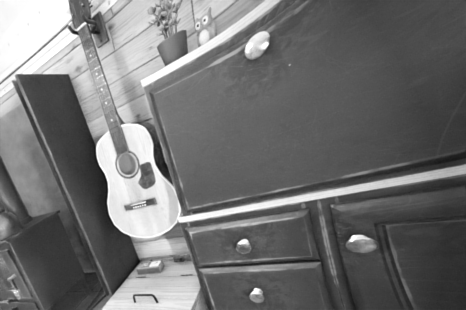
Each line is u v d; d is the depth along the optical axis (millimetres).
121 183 1146
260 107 678
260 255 830
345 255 731
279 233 778
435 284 705
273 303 875
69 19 1112
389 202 658
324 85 619
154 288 1148
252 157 730
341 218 698
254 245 826
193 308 956
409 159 623
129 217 1189
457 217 645
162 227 1124
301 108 645
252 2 852
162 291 1104
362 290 750
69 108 1185
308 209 726
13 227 1131
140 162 1067
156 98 786
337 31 594
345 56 599
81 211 1153
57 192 1502
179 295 1037
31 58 1273
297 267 795
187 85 734
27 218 1312
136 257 1441
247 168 747
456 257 675
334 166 662
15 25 1242
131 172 1203
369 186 671
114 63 1098
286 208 761
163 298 1057
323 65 611
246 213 818
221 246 879
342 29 592
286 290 837
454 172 633
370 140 626
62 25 1135
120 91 1133
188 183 844
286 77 637
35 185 1564
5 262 1145
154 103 797
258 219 793
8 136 1505
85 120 1261
